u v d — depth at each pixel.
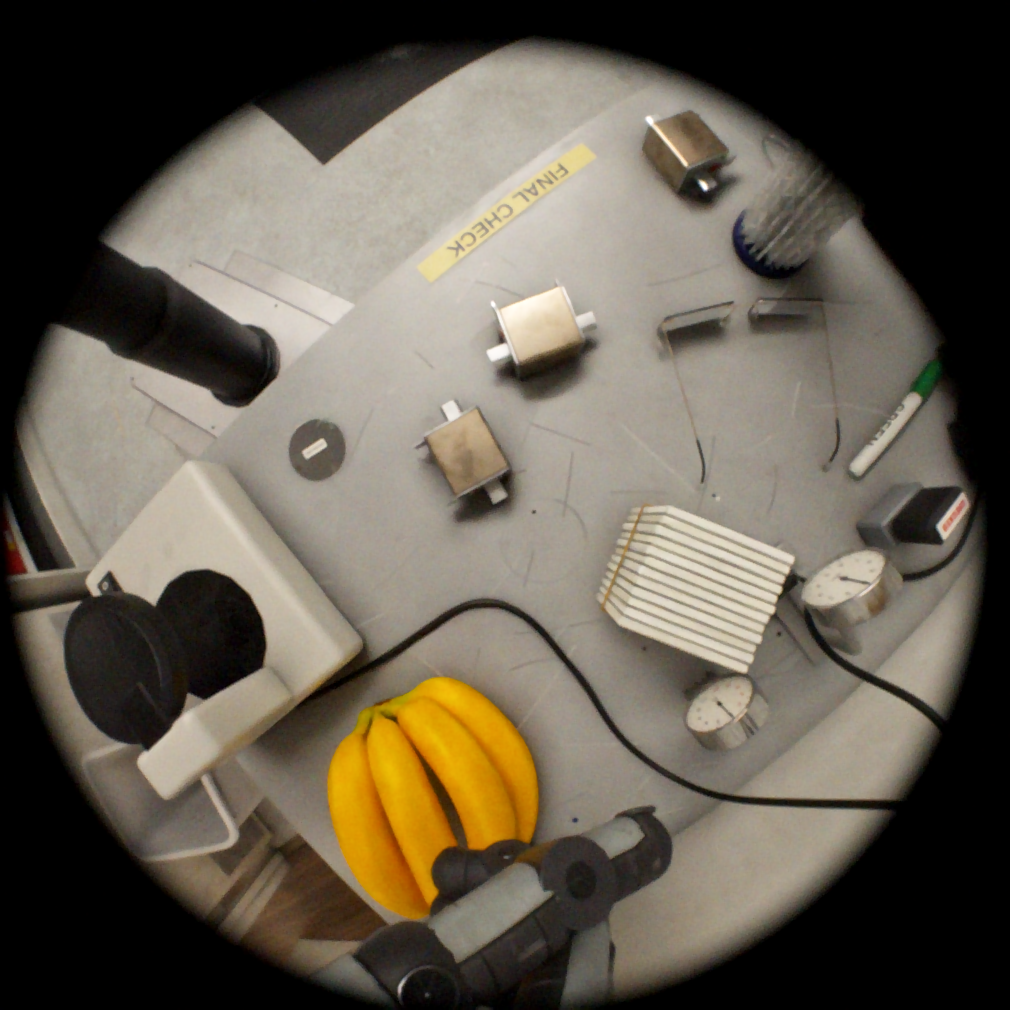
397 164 1.222
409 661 0.334
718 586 0.236
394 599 0.334
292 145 1.245
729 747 0.246
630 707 0.323
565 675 0.325
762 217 0.273
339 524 0.335
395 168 1.222
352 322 0.330
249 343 0.882
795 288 0.304
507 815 0.270
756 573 0.235
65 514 1.300
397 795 0.250
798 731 0.313
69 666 0.215
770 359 0.308
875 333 0.300
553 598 0.325
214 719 0.218
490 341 0.323
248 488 0.340
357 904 1.296
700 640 0.238
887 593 0.200
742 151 0.303
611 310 0.316
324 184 1.240
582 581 0.323
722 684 0.284
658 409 0.315
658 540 0.239
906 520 0.258
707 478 0.314
